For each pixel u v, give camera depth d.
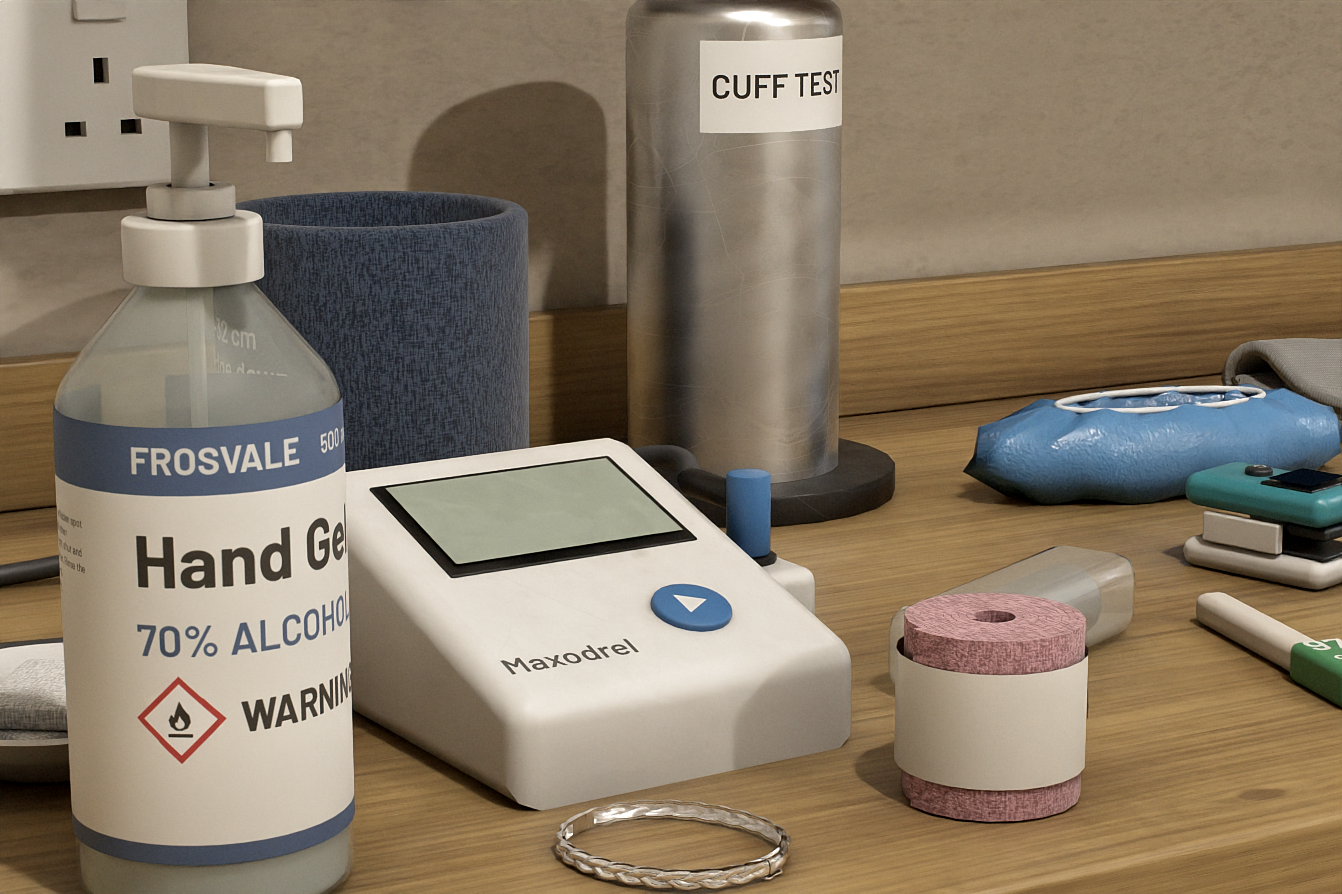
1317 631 0.929
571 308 1.218
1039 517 1.090
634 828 0.743
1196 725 0.829
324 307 0.968
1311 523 0.973
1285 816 0.751
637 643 0.788
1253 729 0.826
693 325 1.084
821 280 1.094
